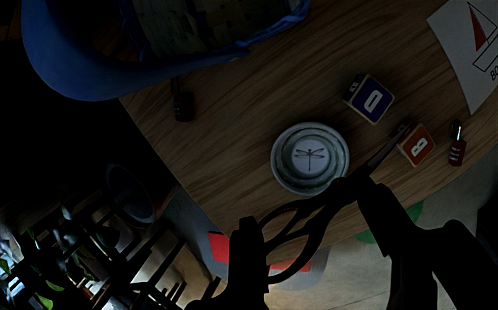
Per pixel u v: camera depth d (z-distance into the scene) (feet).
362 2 0.542
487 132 0.500
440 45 0.484
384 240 0.236
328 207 0.329
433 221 2.332
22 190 1.653
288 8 0.587
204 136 0.949
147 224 2.514
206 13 0.700
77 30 0.839
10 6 0.308
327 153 0.791
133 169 2.124
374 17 0.552
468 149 0.578
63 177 2.655
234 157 0.948
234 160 0.954
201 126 0.933
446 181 0.674
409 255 0.172
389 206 0.241
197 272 4.370
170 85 0.895
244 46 0.428
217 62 0.403
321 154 0.801
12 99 0.751
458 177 1.958
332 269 3.247
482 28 0.327
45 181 2.134
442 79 0.536
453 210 2.140
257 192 0.988
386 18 0.536
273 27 0.375
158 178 2.331
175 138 0.999
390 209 0.237
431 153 0.665
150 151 2.572
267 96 0.801
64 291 1.673
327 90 0.724
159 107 0.956
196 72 0.839
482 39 0.353
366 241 1.731
